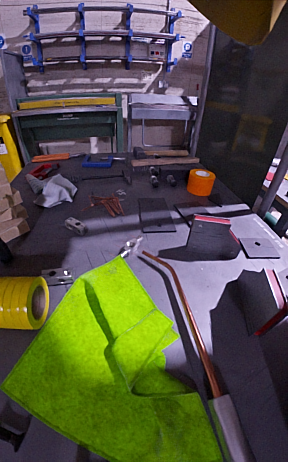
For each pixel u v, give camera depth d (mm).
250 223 477
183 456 143
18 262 349
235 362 226
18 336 242
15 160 2054
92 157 833
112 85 2276
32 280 240
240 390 198
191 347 244
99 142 2725
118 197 556
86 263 357
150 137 2802
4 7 1478
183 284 327
